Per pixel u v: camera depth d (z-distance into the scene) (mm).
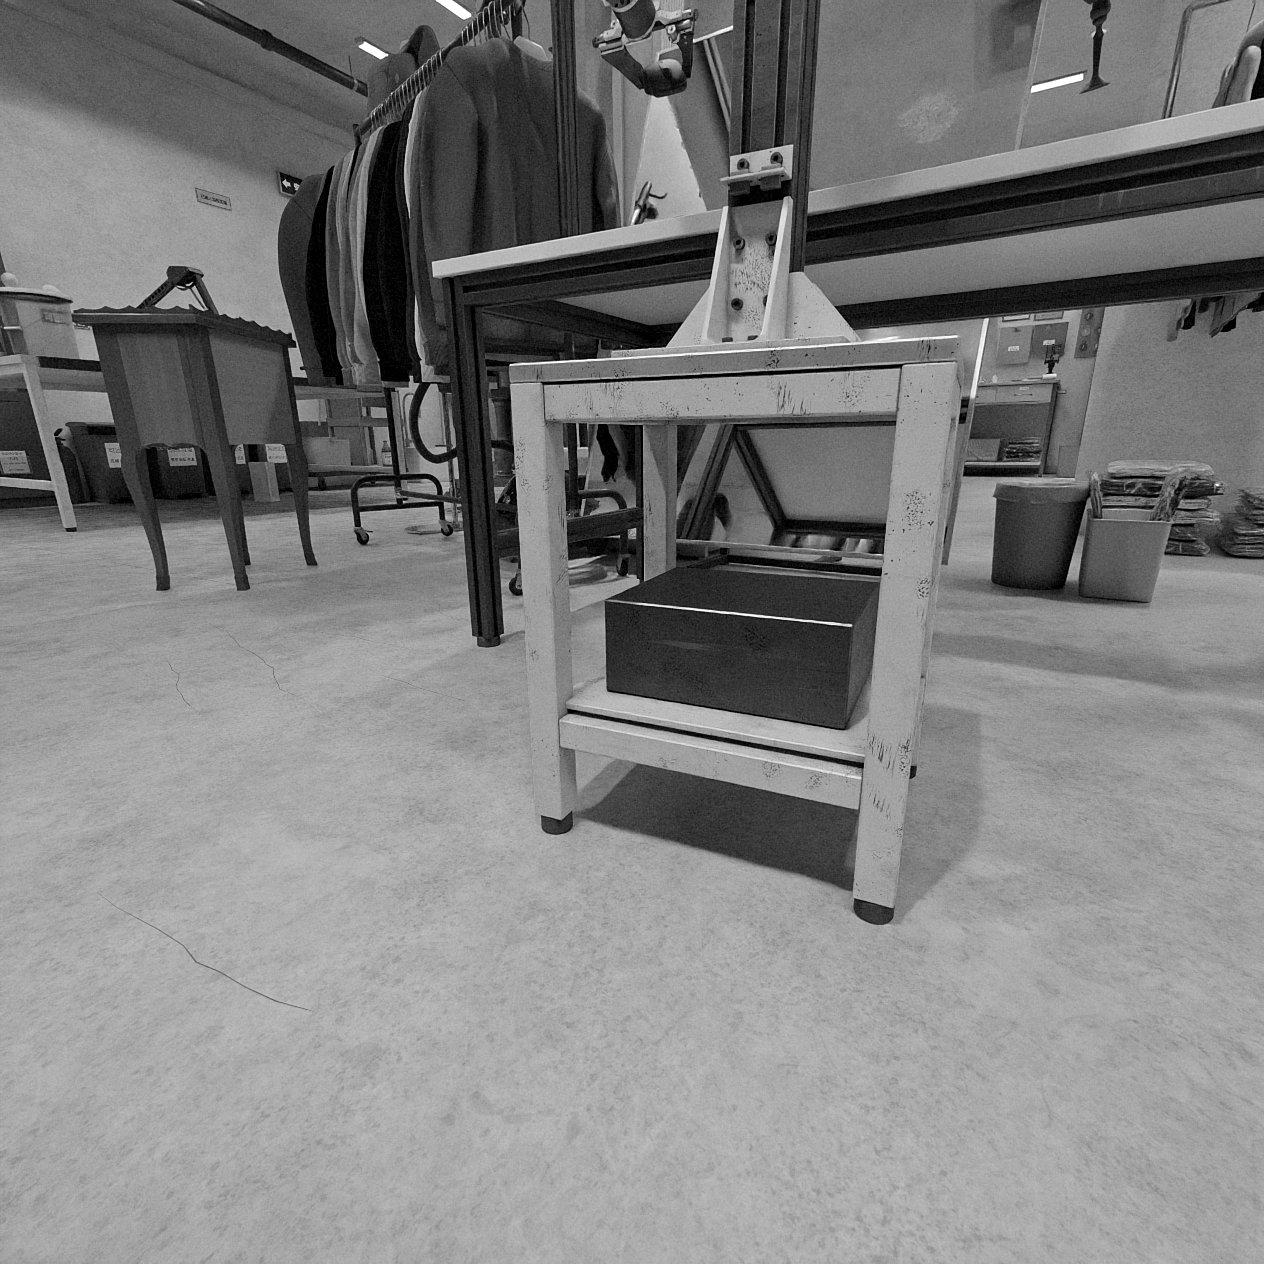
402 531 3093
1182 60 2136
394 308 1835
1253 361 2429
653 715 658
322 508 4114
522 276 1117
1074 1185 392
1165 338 2531
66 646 1408
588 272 1067
